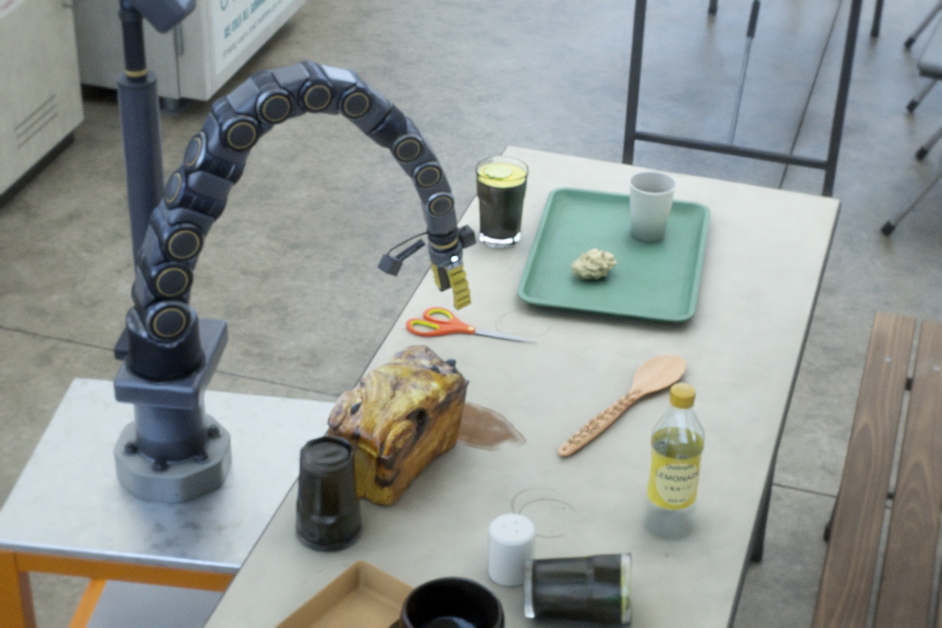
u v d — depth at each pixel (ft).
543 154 10.123
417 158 7.723
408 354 7.540
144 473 7.933
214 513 7.941
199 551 7.719
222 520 7.901
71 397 8.668
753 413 8.023
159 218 7.518
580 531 7.288
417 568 7.068
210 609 8.652
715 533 7.298
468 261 9.096
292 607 6.857
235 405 8.645
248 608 6.847
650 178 9.302
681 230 9.394
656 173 9.285
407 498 7.443
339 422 7.246
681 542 7.244
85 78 15.552
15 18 13.562
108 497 8.019
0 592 7.917
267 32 16.359
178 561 7.675
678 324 8.638
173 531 7.829
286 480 8.156
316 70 7.381
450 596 6.646
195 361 7.805
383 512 7.361
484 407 8.011
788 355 8.431
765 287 8.950
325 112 7.428
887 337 10.291
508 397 8.082
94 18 15.194
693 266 9.026
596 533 7.280
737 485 7.573
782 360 8.393
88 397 8.671
